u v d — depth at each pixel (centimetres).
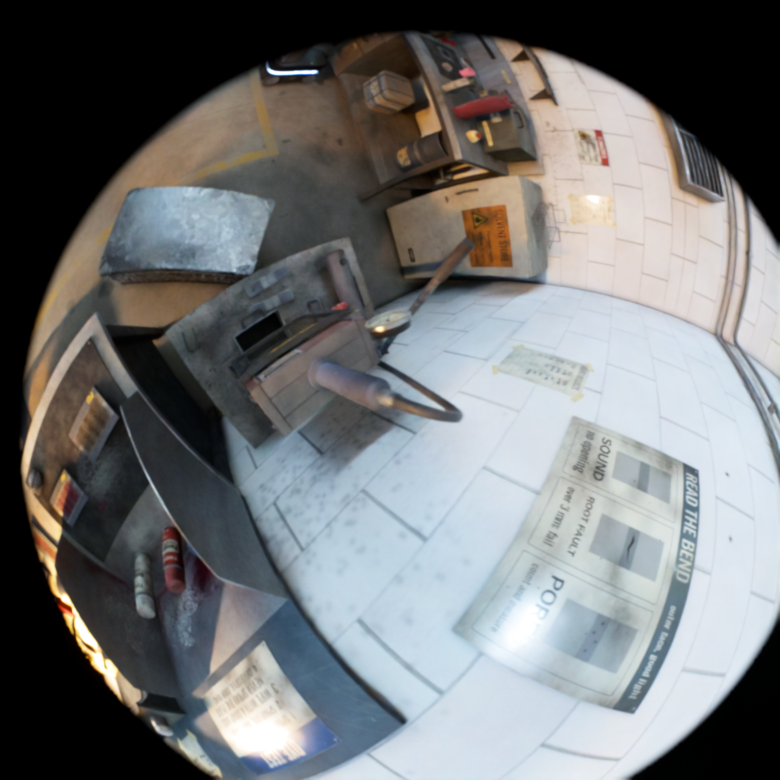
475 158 65.9
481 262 121.8
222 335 47.4
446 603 32.4
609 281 106.5
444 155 78.4
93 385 14.4
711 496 24.9
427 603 33.0
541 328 89.7
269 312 55.7
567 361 68.6
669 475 33.0
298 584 38.4
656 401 47.9
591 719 9.8
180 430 50.8
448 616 30.7
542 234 105.2
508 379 68.9
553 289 131.0
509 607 28.9
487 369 75.0
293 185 76.1
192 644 22.8
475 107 32.9
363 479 54.7
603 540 31.1
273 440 75.6
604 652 18.0
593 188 65.1
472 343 90.1
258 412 64.9
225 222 48.5
